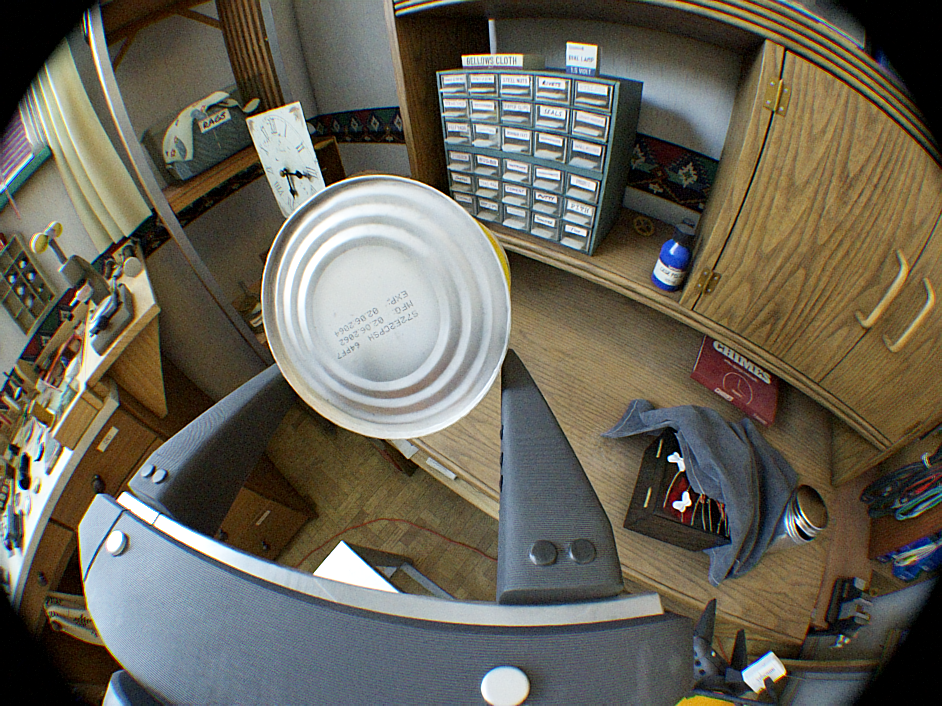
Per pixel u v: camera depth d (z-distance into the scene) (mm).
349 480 1152
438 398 92
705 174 454
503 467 64
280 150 411
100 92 246
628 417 506
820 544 293
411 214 75
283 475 1162
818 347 276
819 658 322
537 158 416
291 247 81
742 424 452
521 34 440
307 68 763
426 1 262
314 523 1047
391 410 95
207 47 442
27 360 334
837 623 172
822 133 131
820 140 138
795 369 327
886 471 299
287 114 334
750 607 279
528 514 50
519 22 418
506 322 82
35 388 340
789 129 160
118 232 503
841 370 258
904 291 129
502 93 365
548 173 423
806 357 299
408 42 348
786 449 423
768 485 345
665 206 561
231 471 70
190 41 381
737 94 275
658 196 556
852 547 265
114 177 397
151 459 54
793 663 320
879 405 215
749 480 304
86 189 351
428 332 86
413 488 1125
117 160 381
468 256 77
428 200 73
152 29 245
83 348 337
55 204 297
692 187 492
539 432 70
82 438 276
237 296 1042
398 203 74
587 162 402
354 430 97
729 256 312
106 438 327
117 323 327
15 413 284
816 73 90
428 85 434
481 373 87
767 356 351
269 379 92
